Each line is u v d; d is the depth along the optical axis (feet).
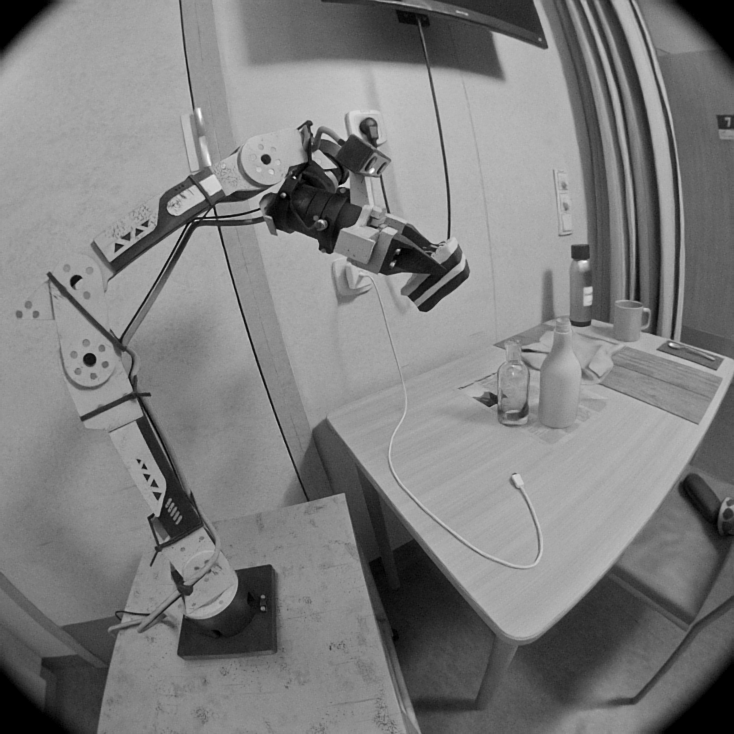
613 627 2.130
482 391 2.325
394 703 0.818
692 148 3.793
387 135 2.167
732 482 2.837
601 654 1.938
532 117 2.641
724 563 1.632
